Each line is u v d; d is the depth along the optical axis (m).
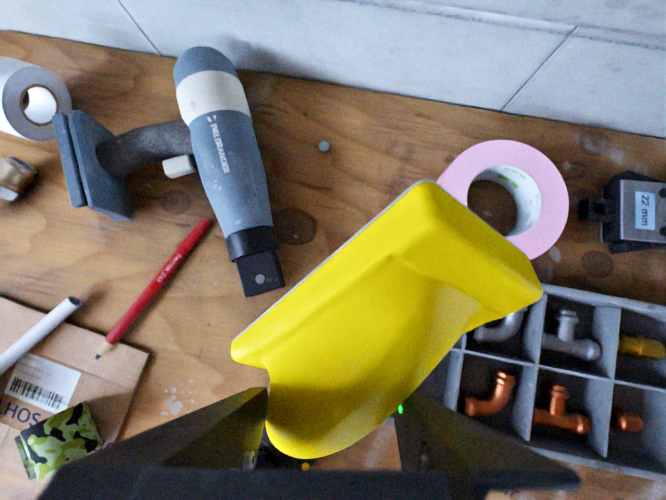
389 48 0.347
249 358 0.153
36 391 0.381
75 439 0.333
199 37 0.387
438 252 0.100
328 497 0.054
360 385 0.119
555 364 0.372
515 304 0.127
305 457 0.141
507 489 0.060
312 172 0.407
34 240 0.406
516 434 0.350
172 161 0.365
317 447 0.132
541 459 0.066
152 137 0.356
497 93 0.384
